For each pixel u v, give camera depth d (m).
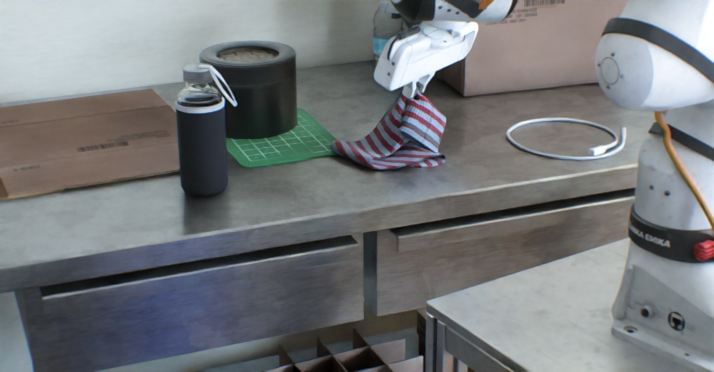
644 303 1.393
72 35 2.161
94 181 1.737
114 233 1.581
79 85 2.198
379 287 1.747
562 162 1.815
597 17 2.143
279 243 1.625
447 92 2.152
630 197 1.819
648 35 1.244
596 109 2.054
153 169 1.780
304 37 2.329
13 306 2.302
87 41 2.175
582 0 2.122
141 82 2.240
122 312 1.608
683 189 1.335
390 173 1.778
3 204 1.678
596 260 1.601
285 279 1.684
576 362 1.352
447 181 1.746
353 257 1.672
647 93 1.255
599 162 1.814
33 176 1.756
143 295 1.573
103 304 1.594
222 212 1.645
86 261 1.531
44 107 2.065
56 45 2.157
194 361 2.492
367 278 1.783
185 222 1.613
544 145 1.886
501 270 1.818
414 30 1.714
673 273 1.359
